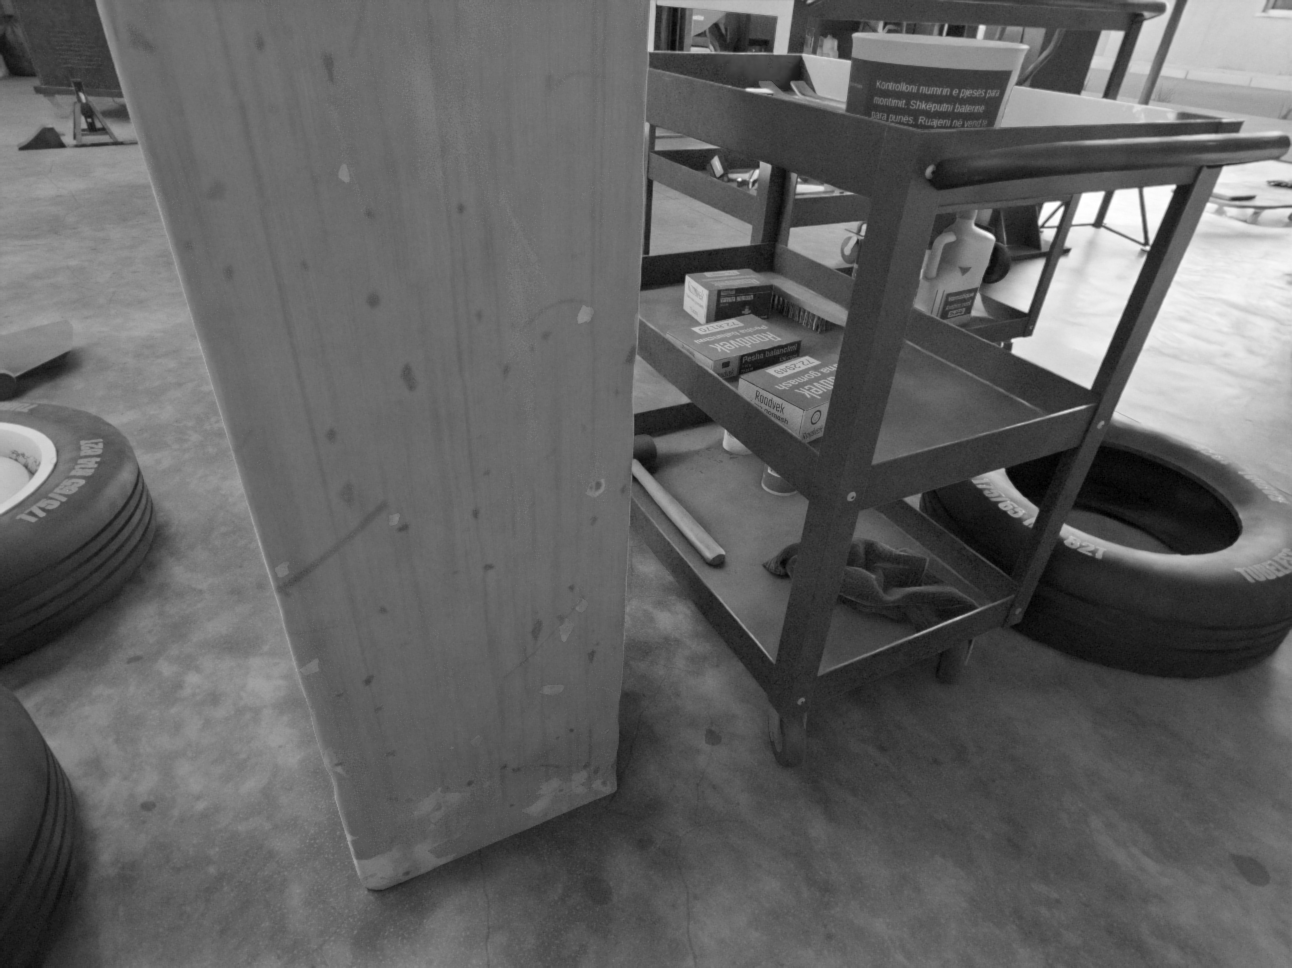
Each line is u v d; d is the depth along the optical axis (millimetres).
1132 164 534
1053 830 897
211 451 1501
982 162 510
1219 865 870
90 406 1628
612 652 771
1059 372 2034
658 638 1130
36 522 1016
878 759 968
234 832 846
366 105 422
